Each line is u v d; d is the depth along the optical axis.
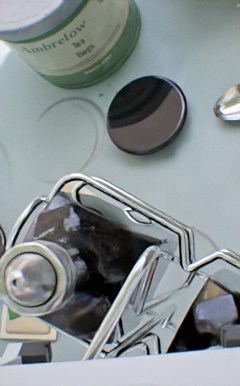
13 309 0.303
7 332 0.636
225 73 0.640
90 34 0.631
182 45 0.665
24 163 0.690
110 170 0.653
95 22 0.627
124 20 0.658
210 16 0.663
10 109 0.716
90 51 0.645
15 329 0.633
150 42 0.679
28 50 0.632
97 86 0.686
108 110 0.655
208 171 0.618
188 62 0.657
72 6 0.597
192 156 0.628
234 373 0.209
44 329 0.622
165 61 0.666
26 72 0.722
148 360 0.225
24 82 0.720
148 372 0.216
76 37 0.625
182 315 0.588
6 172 0.695
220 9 0.662
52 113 0.696
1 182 0.694
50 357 0.276
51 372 0.222
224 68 0.642
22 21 0.597
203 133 0.630
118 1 0.646
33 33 0.603
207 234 0.601
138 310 0.290
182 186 0.623
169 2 0.685
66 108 0.691
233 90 0.623
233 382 0.204
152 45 0.677
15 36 0.607
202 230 0.604
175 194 0.623
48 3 0.594
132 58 0.681
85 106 0.684
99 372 0.219
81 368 0.223
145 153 0.629
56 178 0.672
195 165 0.624
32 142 0.694
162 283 0.603
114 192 0.394
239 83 0.621
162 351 0.585
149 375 0.214
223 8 0.661
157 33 0.679
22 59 0.667
